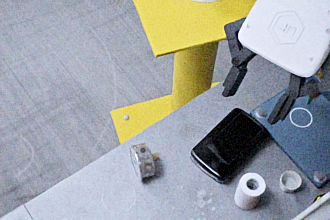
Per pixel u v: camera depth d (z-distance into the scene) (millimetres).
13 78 2136
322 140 1045
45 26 2269
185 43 1125
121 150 1043
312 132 1053
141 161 965
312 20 587
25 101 2084
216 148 1014
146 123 2029
